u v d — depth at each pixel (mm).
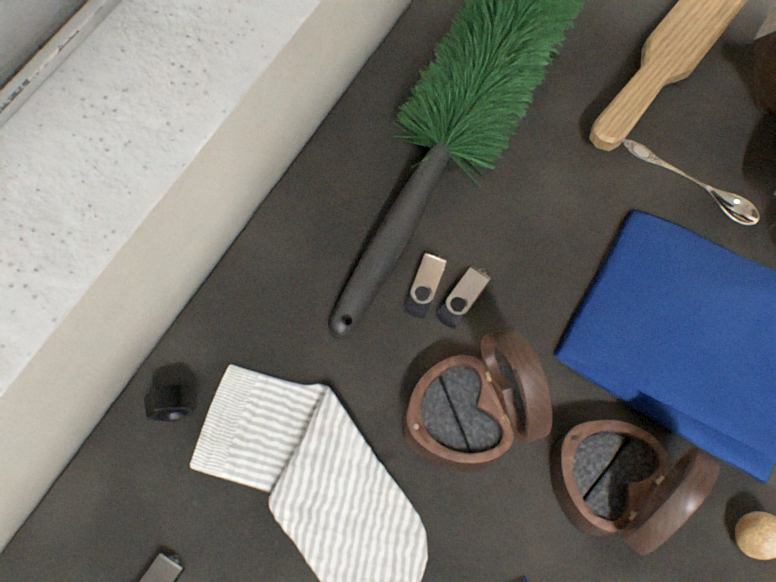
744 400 573
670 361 580
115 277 467
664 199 650
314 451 528
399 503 536
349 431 536
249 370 565
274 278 596
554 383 581
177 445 543
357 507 527
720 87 699
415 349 583
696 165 665
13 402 432
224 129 500
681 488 464
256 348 574
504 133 645
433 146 614
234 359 570
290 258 604
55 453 513
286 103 571
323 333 583
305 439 532
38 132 479
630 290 602
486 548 533
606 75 694
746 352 587
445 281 606
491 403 541
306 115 620
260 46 516
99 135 481
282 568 518
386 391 569
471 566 528
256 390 559
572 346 583
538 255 621
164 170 475
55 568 508
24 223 455
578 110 678
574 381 583
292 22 526
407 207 593
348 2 582
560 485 534
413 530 530
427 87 617
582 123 673
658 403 571
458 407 543
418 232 621
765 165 671
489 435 537
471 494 546
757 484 564
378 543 525
